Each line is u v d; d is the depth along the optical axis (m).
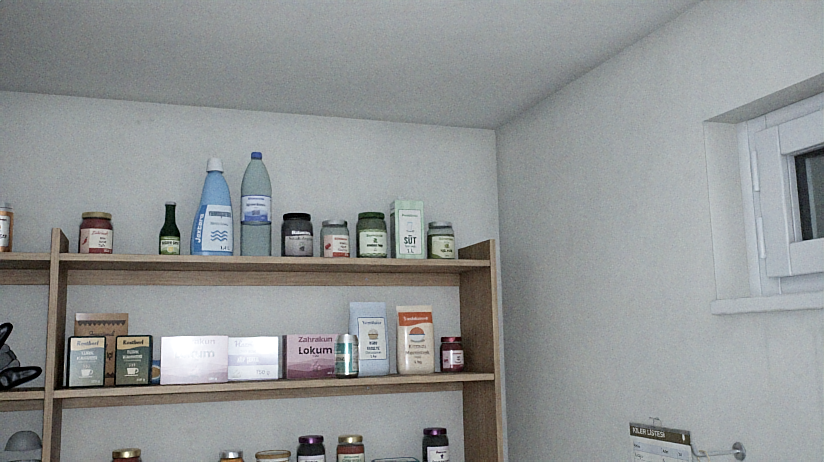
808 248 1.396
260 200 2.111
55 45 1.740
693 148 1.602
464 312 2.347
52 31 1.664
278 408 2.158
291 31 1.692
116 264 1.918
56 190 2.043
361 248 2.202
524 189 2.312
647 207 1.744
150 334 2.072
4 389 1.818
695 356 1.580
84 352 1.859
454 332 2.369
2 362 1.821
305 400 2.186
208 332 2.123
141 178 2.120
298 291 2.223
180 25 1.647
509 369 2.375
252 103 2.185
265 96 2.127
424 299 2.351
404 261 2.095
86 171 2.075
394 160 2.382
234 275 2.157
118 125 2.120
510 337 2.374
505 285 2.416
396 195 2.368
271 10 1.584
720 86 1.531
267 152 2.250
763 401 1.405
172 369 1.920
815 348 1.300
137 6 1.552
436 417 2.311
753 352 1.431
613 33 1.744
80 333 1.955
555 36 1.754
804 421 1.318
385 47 1.795
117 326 1.998
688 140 1.618
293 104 2.203
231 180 2.203
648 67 1.753
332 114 2.307
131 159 2.118
